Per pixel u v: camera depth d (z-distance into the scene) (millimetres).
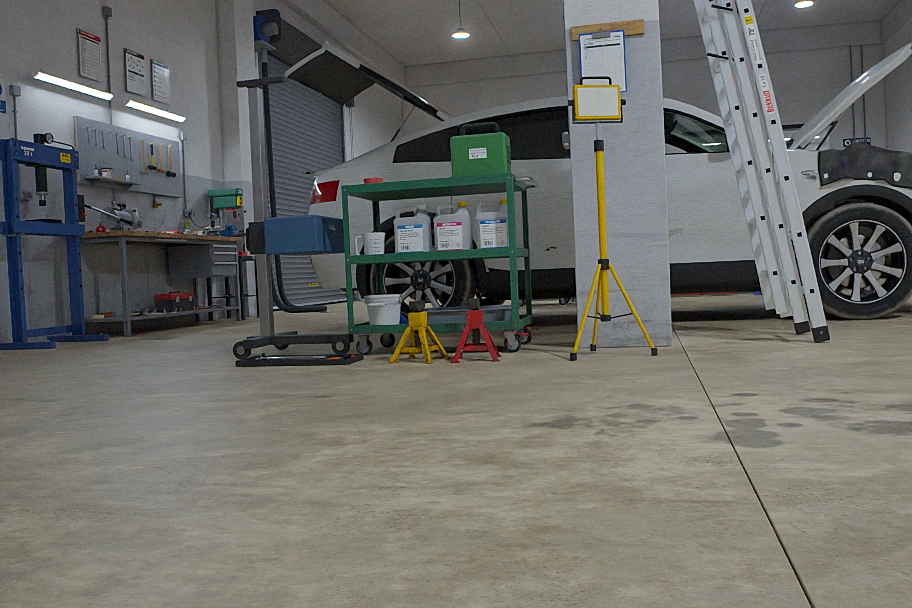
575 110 3537
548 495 1427
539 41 14836
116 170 7208
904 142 13298
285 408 2527
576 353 3480
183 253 7878
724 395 2389
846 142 14403
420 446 1885
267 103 9942
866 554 1055
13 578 1104
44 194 5858
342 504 1428
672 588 986
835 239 4871
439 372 3274
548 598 977
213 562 1152
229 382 3244
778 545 1112
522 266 5358
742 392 2426
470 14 13082
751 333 4336
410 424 2168
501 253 3875
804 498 1324
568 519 1284
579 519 1281
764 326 4742
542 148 15740
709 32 4108
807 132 5036
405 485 1540
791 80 14575
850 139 14384
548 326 5568
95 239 6508
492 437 1950
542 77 15663
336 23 12540
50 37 6439
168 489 1577
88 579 1095
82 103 6824
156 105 7921
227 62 9127
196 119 8657
